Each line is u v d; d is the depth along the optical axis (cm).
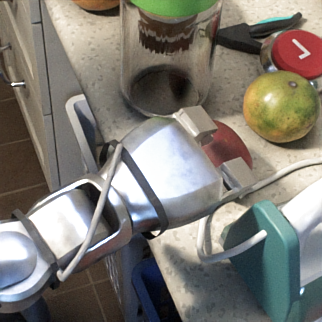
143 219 52.9
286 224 56.8
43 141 155.3
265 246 59.3
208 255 64.7
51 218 49.5
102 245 50.8
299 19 89.6
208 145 69.0
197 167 55.4
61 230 49.3
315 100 75.6
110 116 79.6
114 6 88.5
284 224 56.8
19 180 181.6
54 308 160.9
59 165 158.3
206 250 69.8
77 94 143.0
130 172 53.4
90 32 87.6
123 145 54.7
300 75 77.3
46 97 140.7
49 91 140.9
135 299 148.0
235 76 84.3
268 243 58.5
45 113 144.1
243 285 67.7
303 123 74.8
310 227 57.8
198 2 65.9
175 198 53.6
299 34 83.1
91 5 87.0
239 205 73.2
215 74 84.3
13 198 178.2
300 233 58.0
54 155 155.3
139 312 159.1
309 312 61.3
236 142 70.3
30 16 124.1
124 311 154.3
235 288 67.5
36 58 131.9
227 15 90.8
